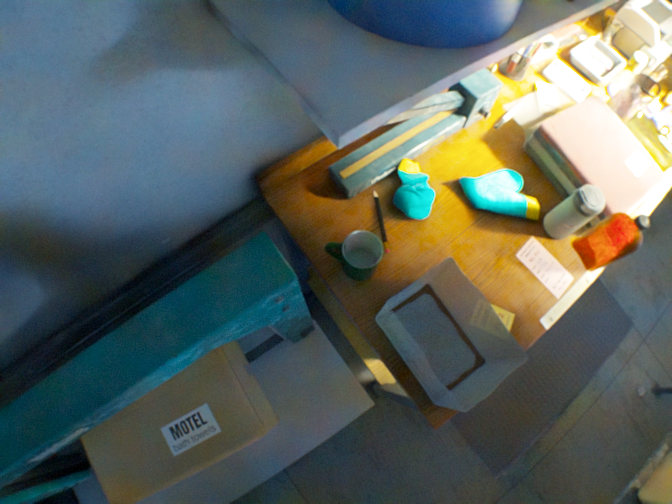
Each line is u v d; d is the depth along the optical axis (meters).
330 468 1.406
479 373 0.670
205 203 0.774
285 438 0.743
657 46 0.958
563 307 0.736
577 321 1.602
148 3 0.363
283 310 0.468
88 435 0.566
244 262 0.398
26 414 0.334
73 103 0.402
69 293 0.700
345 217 0.813
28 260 0.548
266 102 0.638
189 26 0.424
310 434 0.746
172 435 0.573
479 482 1.370
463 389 0.641
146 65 0.431
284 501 1.356
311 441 0.741
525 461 1.392
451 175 0.851
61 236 0.565
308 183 0.843
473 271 0.768
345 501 1.357
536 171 0.857
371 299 0.749
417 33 0.339
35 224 0.504
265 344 0.817
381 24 0.344
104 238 0.647
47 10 0.296
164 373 0.379
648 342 1.554
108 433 0.570
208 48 0.471
